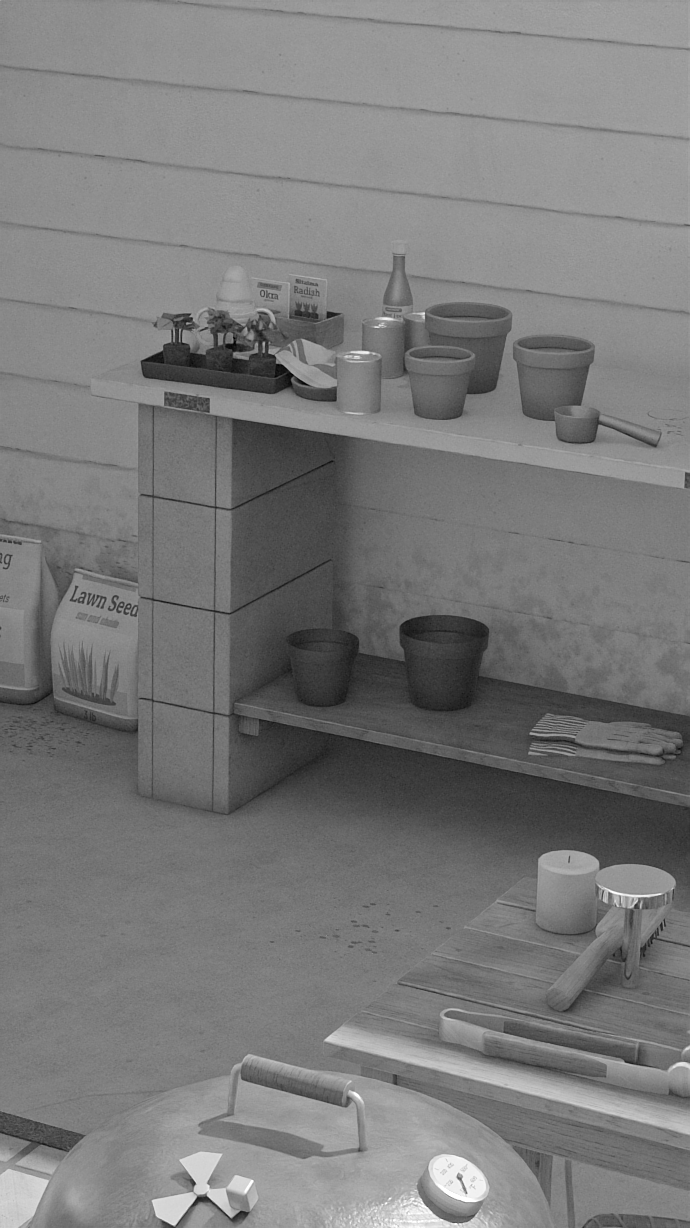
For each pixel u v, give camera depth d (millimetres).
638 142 5389
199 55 5747
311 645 5583
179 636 5528
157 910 5186
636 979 3490
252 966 4984
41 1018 4790
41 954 5012
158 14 5768
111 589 5984
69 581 6227
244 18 5685
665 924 3607
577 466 4964
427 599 5850
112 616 5963
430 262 5640
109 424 6076
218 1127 2672
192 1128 2673
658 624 5628
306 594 5715
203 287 5886
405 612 5879
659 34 5309
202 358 5409
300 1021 4798
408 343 5434
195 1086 2763
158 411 5415
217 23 5714
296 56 5654
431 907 5220
